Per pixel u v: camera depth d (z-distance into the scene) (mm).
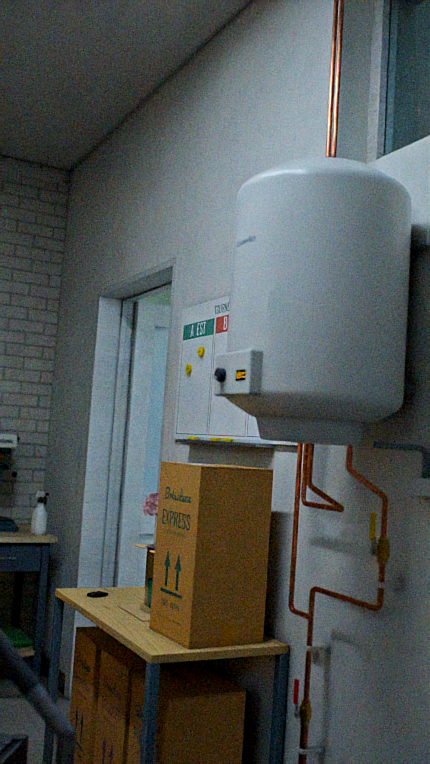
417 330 1921
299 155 2488
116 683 2455
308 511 2258
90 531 4062
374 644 1949
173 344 3223
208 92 3157
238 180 2848
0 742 1780
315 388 1672
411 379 1923
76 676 2803
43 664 4388
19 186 4746
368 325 1702
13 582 4639
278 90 2649
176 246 3294
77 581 4019
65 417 4478
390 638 1899
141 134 3810
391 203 1751
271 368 1707
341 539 2109
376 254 1720
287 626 2296
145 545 2660
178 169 3356
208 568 2183
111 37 3225
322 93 2403
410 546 1869
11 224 4715
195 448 2950
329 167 1717
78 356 4369
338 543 2119
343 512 2112
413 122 2537
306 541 2252
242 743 2232
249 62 2860
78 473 4170
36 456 4734
